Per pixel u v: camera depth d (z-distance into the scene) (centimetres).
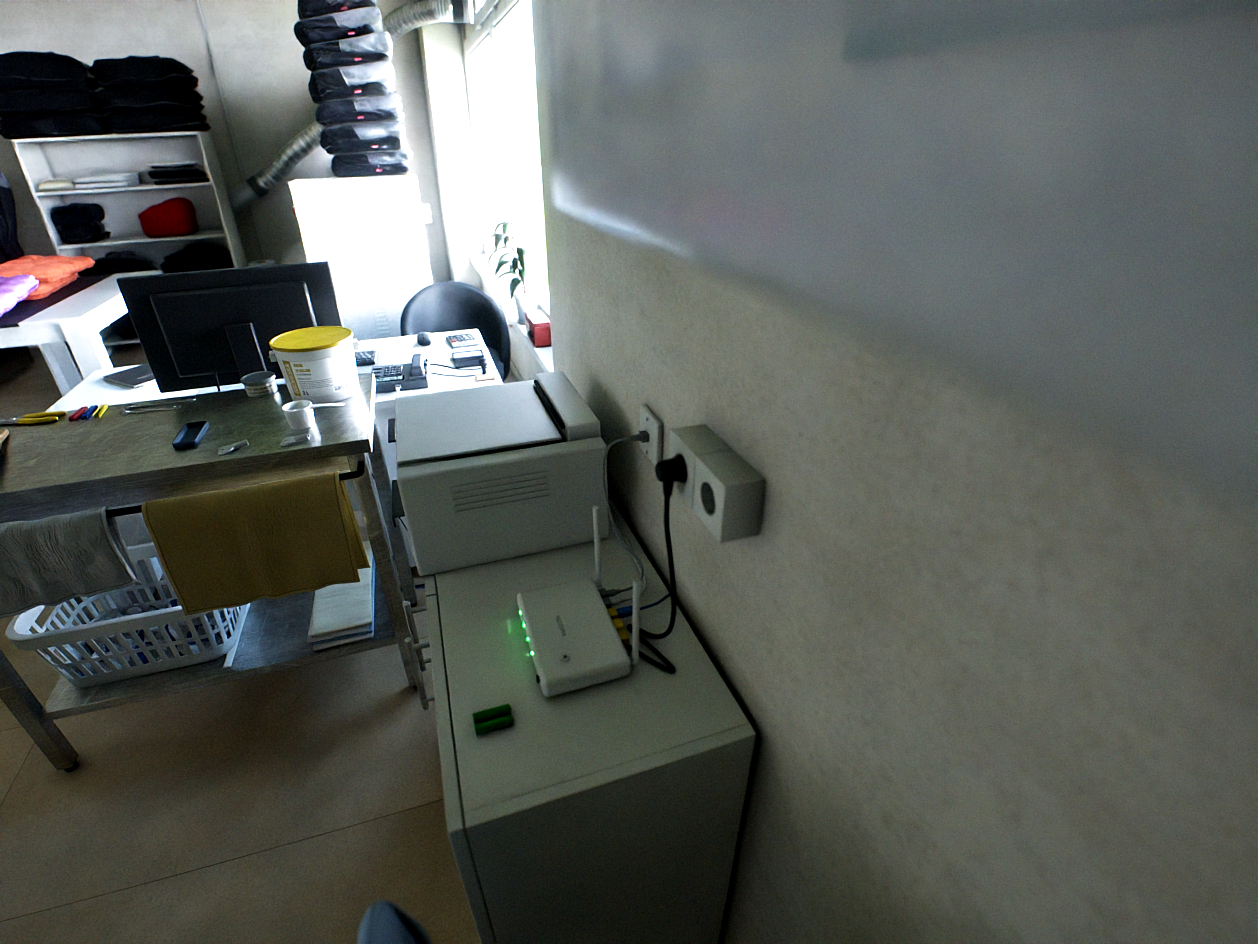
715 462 69.0
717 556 81.6
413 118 493.1
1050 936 38.7
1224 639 26.9
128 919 122.3
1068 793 36.0
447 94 444.2
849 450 51.2
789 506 62.0
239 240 469.1
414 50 471.0
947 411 40.5
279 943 119.6
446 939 121.1
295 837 139.1
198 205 452.0
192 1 414.7
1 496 114.7
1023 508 36.1
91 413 147.7
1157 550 29.2
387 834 140.2
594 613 90.7
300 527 131.8
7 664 135.3
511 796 68.8
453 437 104.0
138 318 158.6
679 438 74.4
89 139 410.5
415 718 169.1
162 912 123.9
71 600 160.4
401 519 195.5
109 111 384.5
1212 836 28.4
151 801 145.8
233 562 130.3
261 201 484.7
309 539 133.9
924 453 43.1
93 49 408.2
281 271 165.1
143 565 210.8
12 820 140.0
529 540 107.2
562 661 82.4
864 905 60.3
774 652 70.4
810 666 63.2
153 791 148.2
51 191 396.0
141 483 122.9
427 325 305.1
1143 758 31.3
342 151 300.2
